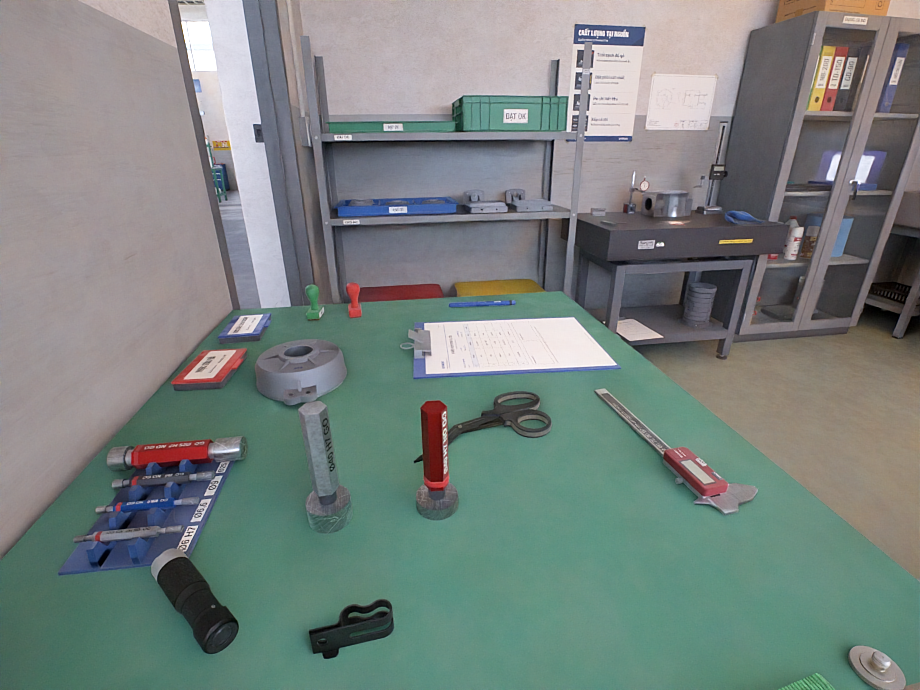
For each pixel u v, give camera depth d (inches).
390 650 11.73
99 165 22.23
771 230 87.92
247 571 14.00
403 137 80.25
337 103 92.30
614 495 16.96
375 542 15.04
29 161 17.70
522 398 23.62
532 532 15.37
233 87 93.23
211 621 11.47
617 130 102.85
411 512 16.29
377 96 92.90
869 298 118.79
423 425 14.99
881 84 89.05
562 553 14.54
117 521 14.94
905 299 113.53
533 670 11.22
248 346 30.37
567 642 11.87
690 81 100.85
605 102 100.01
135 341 24.48
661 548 14.65
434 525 15.71
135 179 25.45
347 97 92.14
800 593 13.00
